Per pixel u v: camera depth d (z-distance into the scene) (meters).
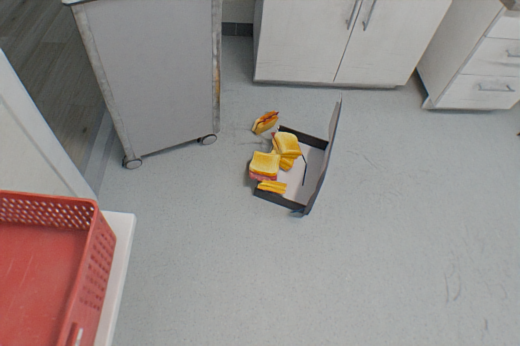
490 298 1.053
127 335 0.954
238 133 1.534
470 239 1.187
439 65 1.521
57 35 1.976
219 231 1.211
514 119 1.620
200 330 0.973
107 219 0.621
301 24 1.388
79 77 1.739
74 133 1.490
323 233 1.211
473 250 1.158
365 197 1.317
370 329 0.983
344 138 1.527
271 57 1.532
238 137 1.519
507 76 1.371
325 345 0.952
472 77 1.381
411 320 1.001
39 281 0.531
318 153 1.467
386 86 1.749
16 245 0.569
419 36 1.404
